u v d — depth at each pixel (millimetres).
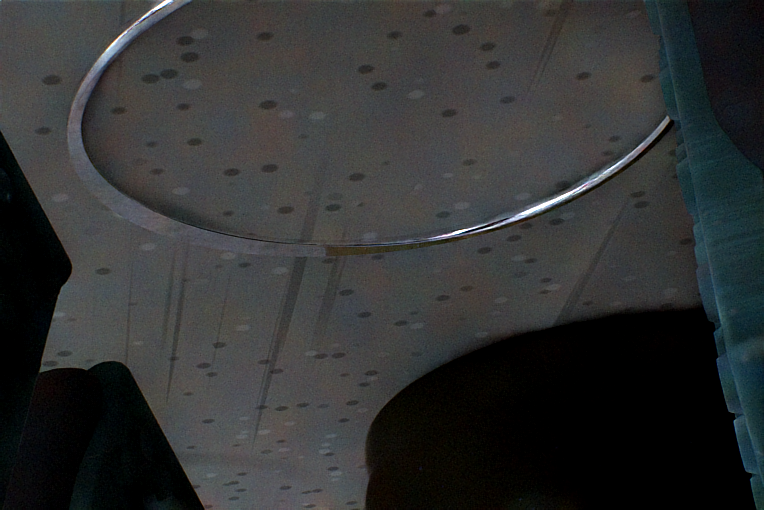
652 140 201
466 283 230
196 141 193
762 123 99
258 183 202
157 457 154
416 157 202
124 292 221
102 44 175
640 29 185
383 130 196
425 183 207
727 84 103
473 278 230
